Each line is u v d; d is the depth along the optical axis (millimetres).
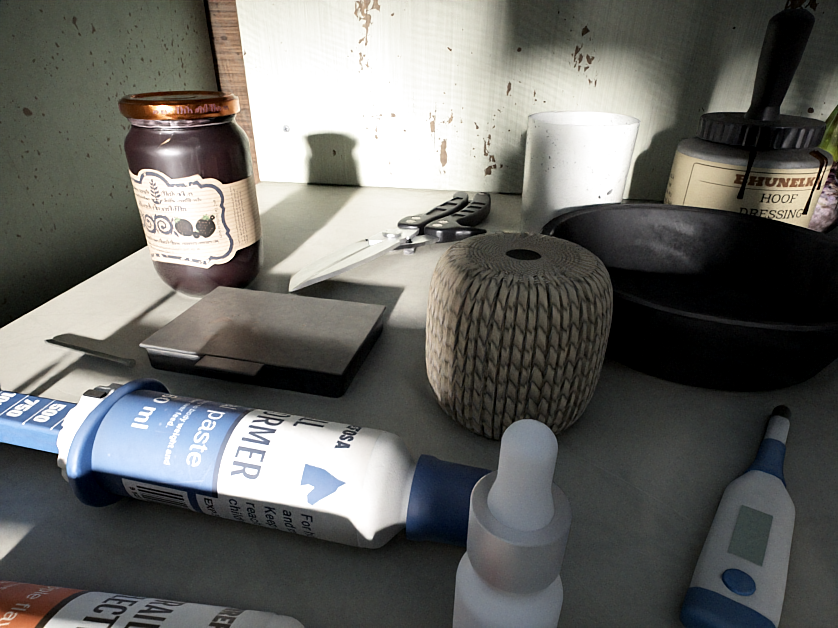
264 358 248
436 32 503
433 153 558
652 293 337
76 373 263
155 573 166
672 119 503
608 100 505
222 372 240
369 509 155
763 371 233
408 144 558
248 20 527
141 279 365
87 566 168
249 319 281
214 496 165
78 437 169
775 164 338
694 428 228
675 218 353
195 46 530
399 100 538
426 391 251
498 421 205
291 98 556
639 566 169
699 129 379
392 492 159
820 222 415
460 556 172
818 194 357
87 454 170
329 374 237
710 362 234
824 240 300
